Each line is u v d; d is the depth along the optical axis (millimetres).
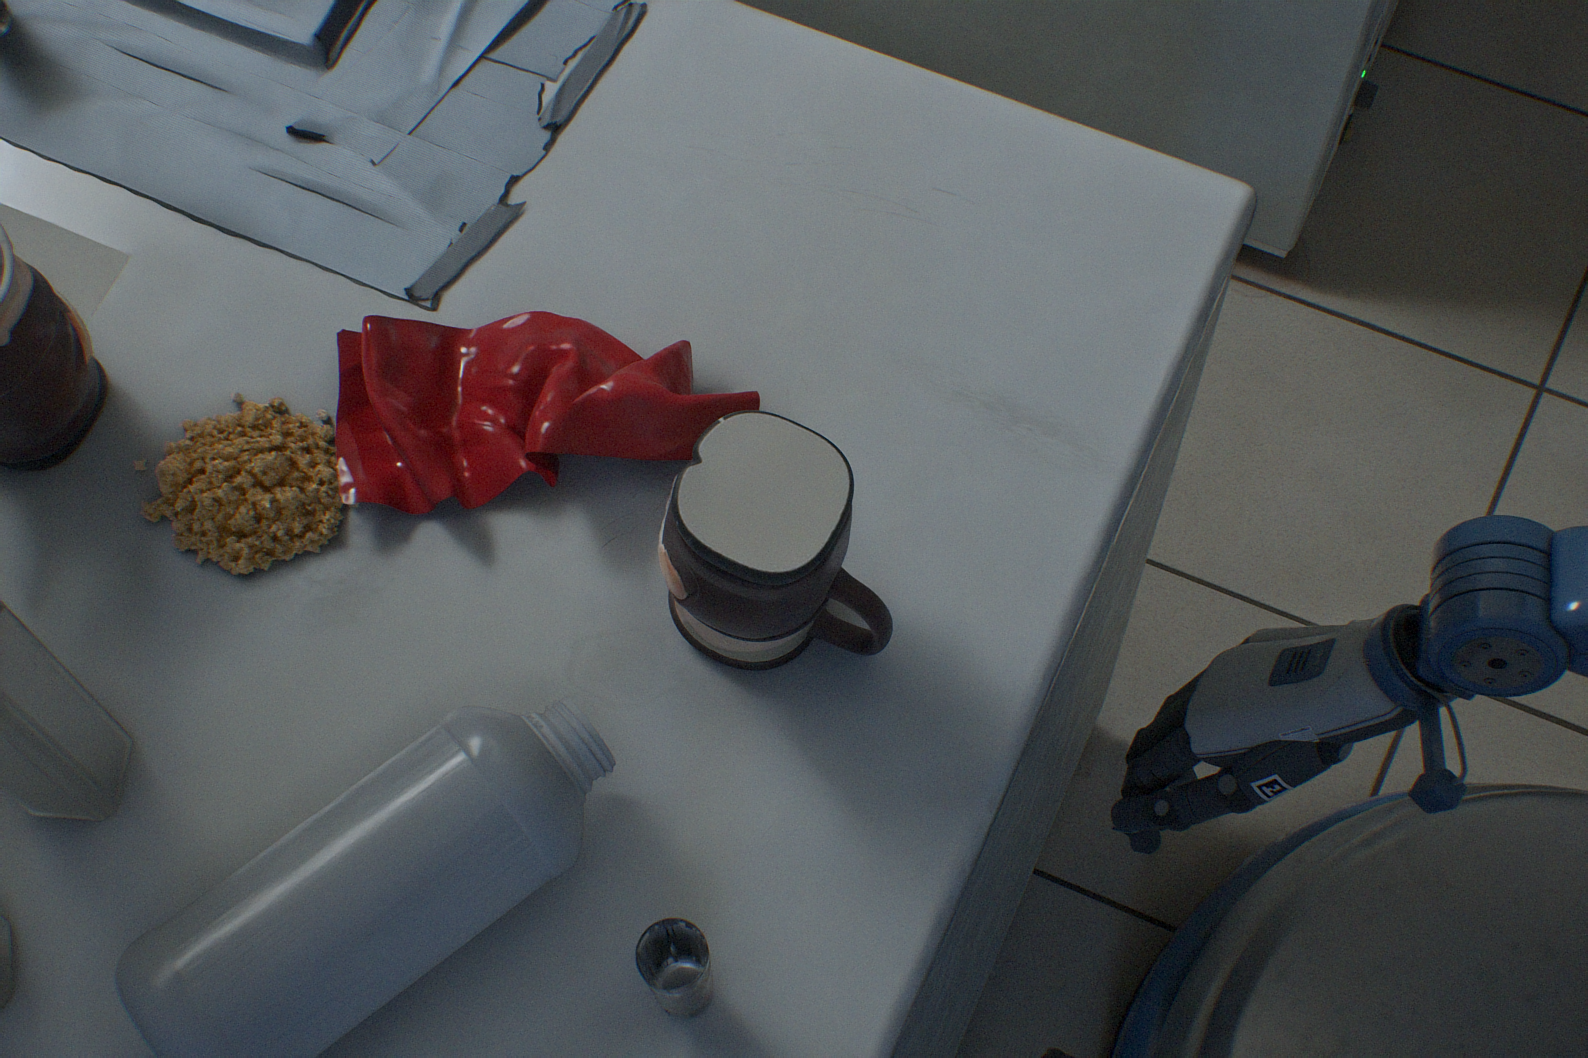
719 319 1135
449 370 1119
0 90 1197
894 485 1097
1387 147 2166
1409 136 2171
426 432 1092
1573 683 1952
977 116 1178
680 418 1067
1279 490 2029
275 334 1138
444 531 1093
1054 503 1092
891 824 1031
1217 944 1661
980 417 1110
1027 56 1956
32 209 1170
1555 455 2036
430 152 1175
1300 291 2108
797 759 1044
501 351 1113
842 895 1019
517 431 1099
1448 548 1312
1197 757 1435
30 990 1011
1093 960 1868
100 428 1119
